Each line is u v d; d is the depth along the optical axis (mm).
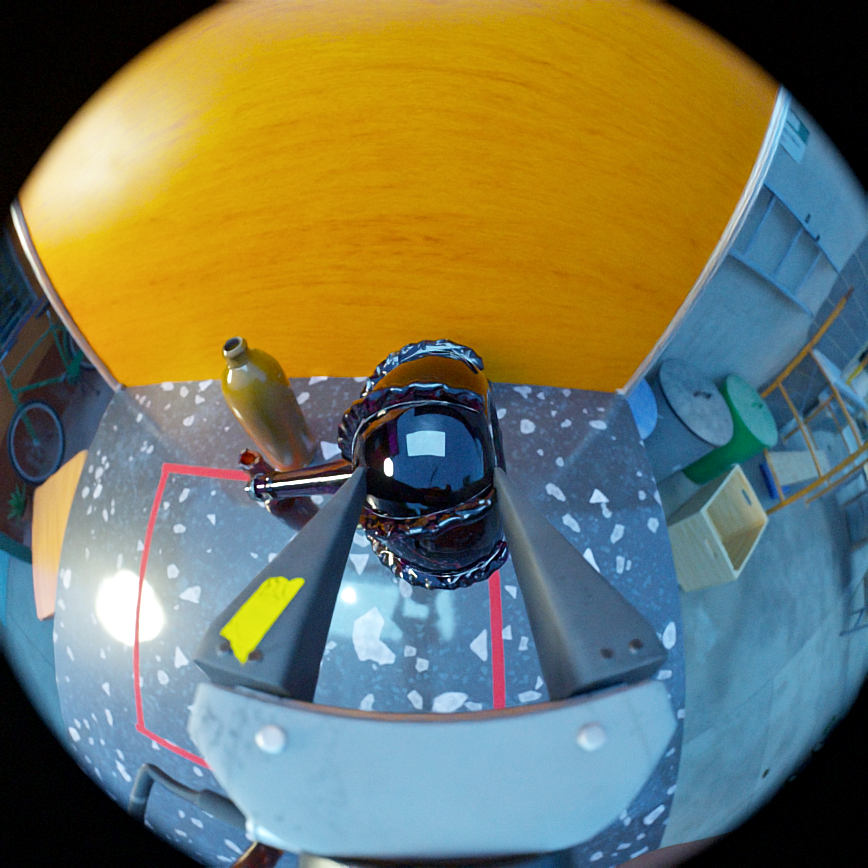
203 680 319
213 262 387
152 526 442
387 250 423
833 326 789
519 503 132
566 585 85
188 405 598
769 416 1149
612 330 553
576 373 669
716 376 1359
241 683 53
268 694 53
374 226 385
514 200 351
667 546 521
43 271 206
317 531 109
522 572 108
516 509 127
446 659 406
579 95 199
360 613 433
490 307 523
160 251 334
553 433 640
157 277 375
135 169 185
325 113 226
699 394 1112
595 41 116
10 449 606
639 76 144
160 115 130
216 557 442
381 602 446
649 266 416
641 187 298
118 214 234
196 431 565
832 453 2032
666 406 1113
